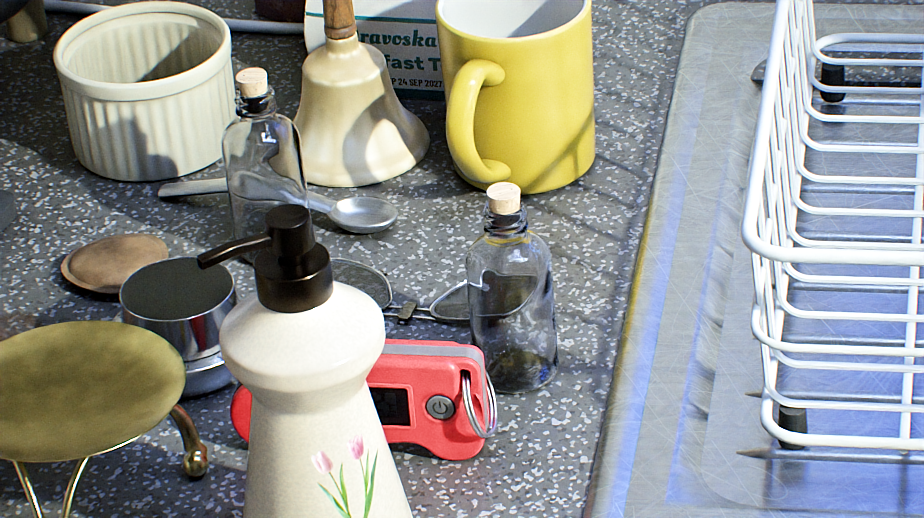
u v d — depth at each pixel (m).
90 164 1.471
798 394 1.266
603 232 1.389
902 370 1.239
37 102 1.544
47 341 1.227
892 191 1.407
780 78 1.315
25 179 1.474
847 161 1.437
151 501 1.231
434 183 1.441
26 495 1.168
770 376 1.217
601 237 1.386
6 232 1.431
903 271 1.348
